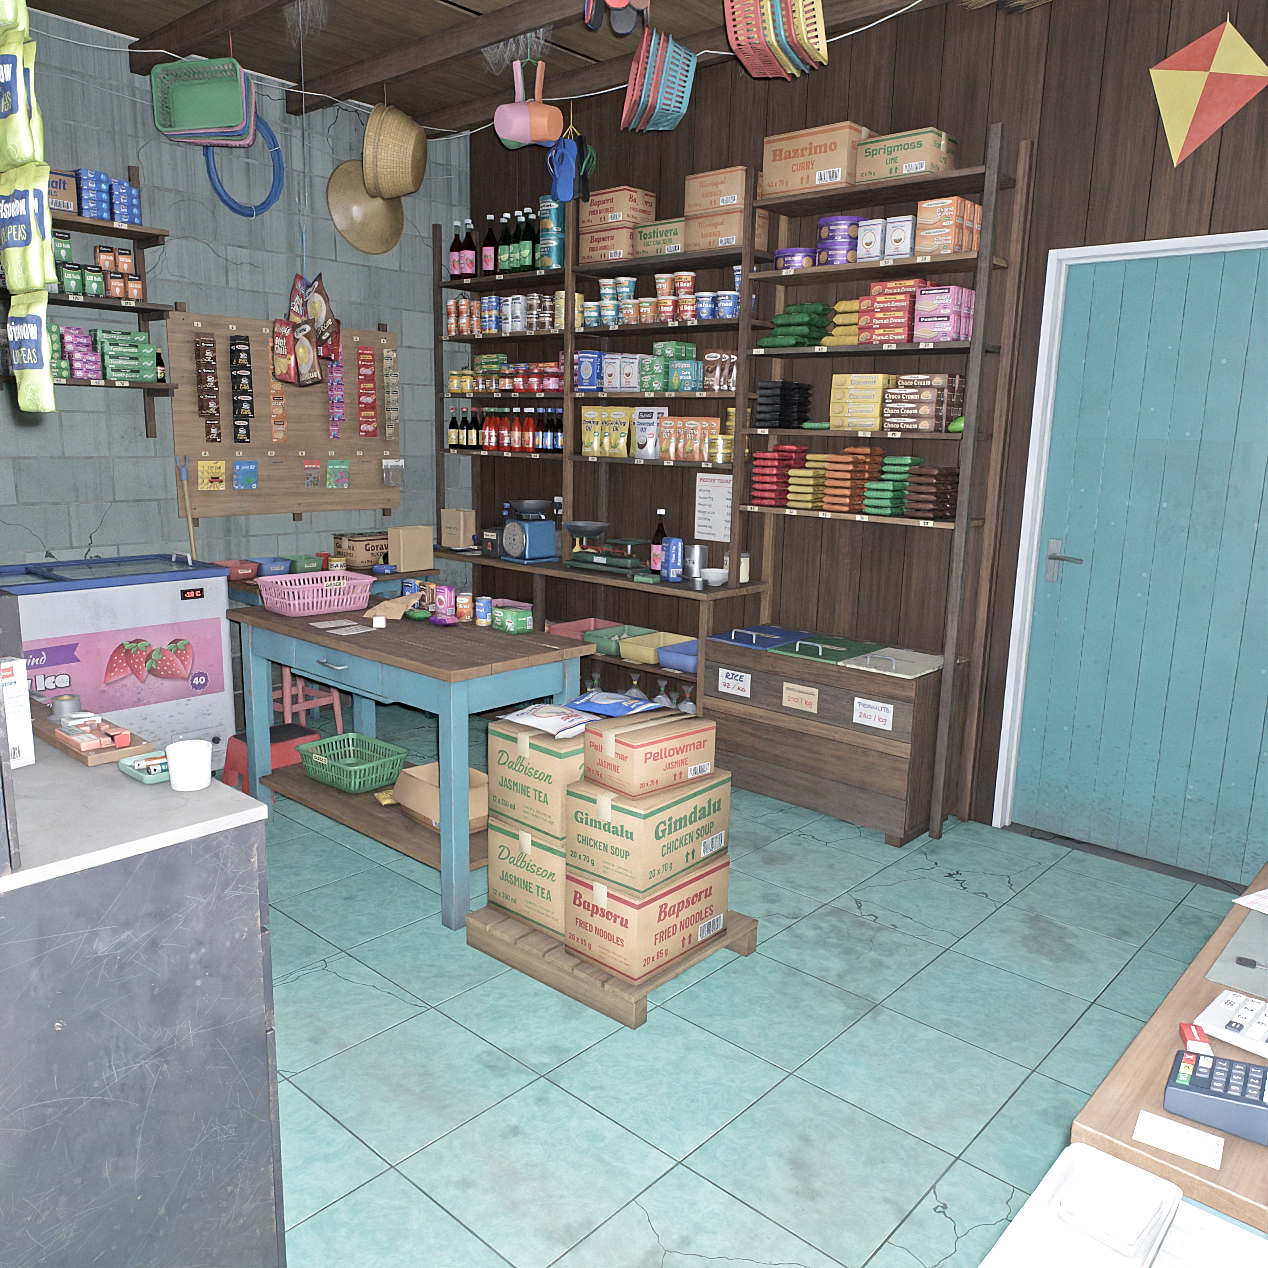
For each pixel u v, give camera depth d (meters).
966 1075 2.351
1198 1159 0.983
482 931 2.828
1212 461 3.275
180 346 4.316
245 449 4.595
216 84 3.686
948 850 3.621
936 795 3.690
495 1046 2.420
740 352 4.001
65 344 3.870
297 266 4.681
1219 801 3.393
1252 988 1.292
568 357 4.623
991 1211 1.942
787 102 4.029
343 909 3.075
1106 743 3.611
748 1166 2.044
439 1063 2.348
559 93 4.243
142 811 1.414
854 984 2.728
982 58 3.511
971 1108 2.236
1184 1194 0.972
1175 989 1.288
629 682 5.015
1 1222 1.264
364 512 5.139
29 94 1.220
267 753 3.661
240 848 1.428
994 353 3.616
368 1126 2.133
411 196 5.068
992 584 3.725
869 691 3.601
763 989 2.692
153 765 1.546
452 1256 1.806
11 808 1.203
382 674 3.044
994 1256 0.862
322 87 4.328
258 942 1.472
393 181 4.083
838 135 3.627
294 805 3.892
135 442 4.270
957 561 3.521
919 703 3.524
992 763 3.823
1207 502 3.300
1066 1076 2.357
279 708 4.516
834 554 4.156
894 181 3.492
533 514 4.768
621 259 4.366
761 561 4.400
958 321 3.474
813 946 2.924
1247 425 3.198
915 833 3.707
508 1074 2.314
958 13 3.545
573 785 2.572
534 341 5.117
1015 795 3.859
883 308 3.596
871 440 3.980
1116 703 3.571
